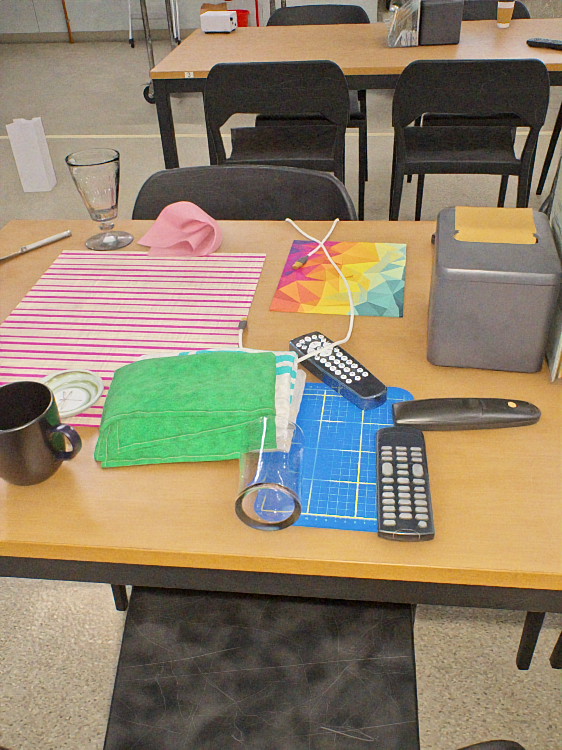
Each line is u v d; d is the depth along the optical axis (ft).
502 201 9.236
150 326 3.346
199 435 2.552
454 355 2.915
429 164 7.686
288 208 4.628
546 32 8.593
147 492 2.448
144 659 2.922
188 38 9.300
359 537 2.242
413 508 2.230
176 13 20.478
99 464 2.577
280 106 7.360
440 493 2.383
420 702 4.217
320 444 2.600
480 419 2.609
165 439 2.554
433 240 3.914
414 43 8.221
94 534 2.301
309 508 2.341
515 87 6.896
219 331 3.282
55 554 2.307
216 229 4.035
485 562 2.140
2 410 2.496
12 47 21.952
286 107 7.366
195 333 3.277
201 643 2.980
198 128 14.023
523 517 2.280
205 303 3.503
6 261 4.008
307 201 4.556
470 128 8.558
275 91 7.245
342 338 3.196
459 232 2.955
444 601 2.282
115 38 21.947
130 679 2.850
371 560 2.166
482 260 2.722
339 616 3.057
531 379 2.882
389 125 13.629
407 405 2.660
